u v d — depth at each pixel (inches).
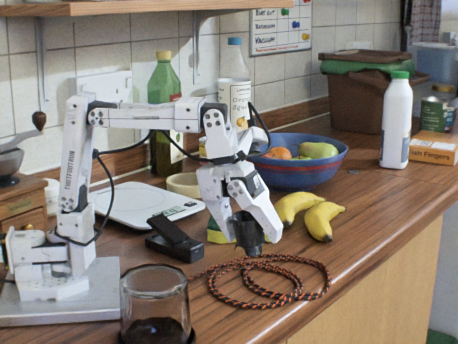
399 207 44.23
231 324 28.55
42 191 37.79
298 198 42.96
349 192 47.60
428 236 47.68
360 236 38.97
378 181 50.38
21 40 41.70
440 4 98.59
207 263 35.12
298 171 44.82
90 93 28.17
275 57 67.31
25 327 27.85
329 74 67.66
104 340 27.01
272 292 31.34
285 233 39.53
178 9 41.70
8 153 38.36
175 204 42.57
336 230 39.99
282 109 69.59
